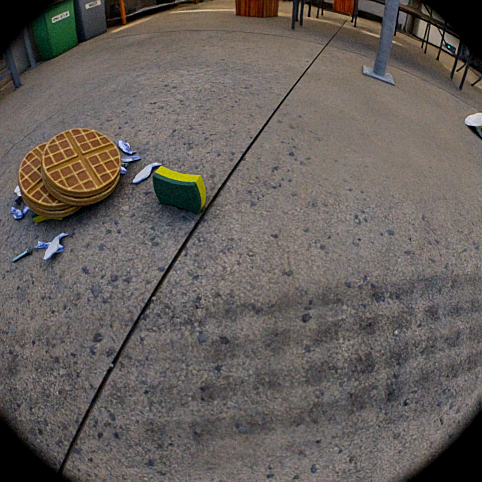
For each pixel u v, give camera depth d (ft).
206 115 2.208
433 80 3.658
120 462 0.779
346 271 1.350
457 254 1.385
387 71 3.379
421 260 1.372
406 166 1.867
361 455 0.793
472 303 1.165
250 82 2.640
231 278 1.340
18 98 3.430
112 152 1.663
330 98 2.470
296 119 2.173
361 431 0.870
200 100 2.387
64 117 2.456
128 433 0.879
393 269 1.346
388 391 0.962
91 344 1.119
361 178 1.756
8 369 0.954
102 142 1.646
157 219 1.552
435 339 1.087
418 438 0.781
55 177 1.331
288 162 1.830
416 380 0.976
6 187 1.819
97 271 1.353
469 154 2.116
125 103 2.464
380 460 0.756
